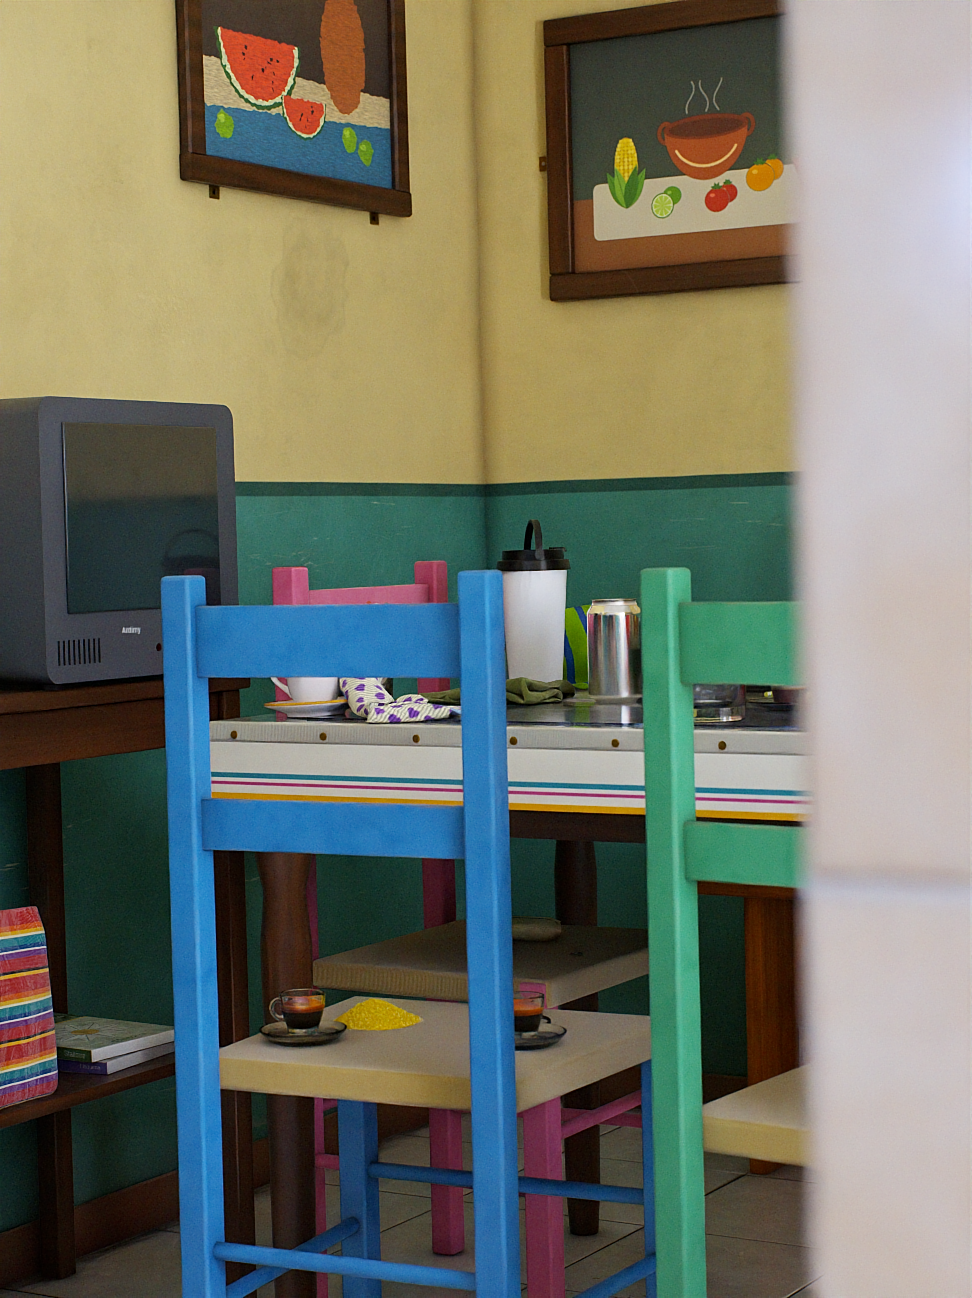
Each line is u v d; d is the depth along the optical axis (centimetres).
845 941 59.2
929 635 57.8
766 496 415.6
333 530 404.0
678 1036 224.2
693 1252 225.8
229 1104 324.7
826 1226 59.8
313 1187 297.6
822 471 59.0
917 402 57.7
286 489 393.3
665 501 425.0
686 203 419.0
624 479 428.7
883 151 57.8
